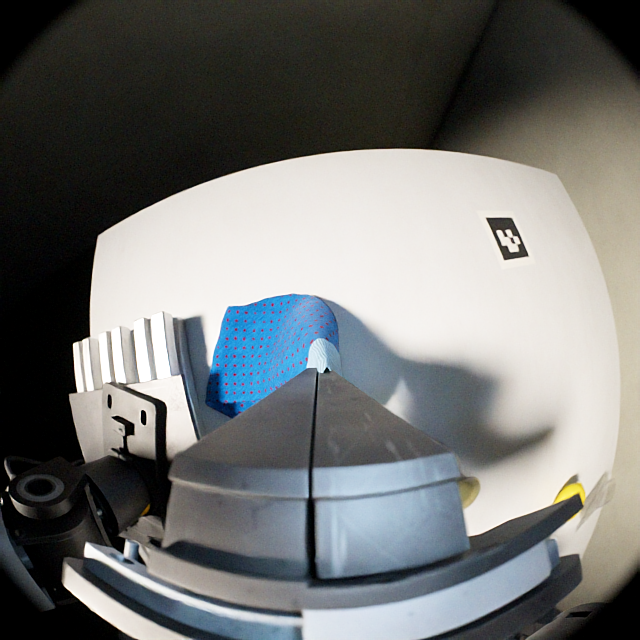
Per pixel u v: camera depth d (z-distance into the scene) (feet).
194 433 0.516
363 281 0.746
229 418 0.669
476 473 0.631
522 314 0.736
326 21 1.058
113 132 1.558
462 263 0.765
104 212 2.792
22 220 1.501
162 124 1.884
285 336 0.593
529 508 0.575
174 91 1.495
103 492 0.283
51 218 2.035
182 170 2.845
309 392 0.256
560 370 0.694
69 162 1.461
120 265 0.755
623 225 0.706
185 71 1.291
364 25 1.112
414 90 2.117
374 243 0.770
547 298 0.751
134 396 0.495
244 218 0.784
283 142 2.958
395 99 2.315
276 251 0.761
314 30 1.176
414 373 0.698
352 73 1.860
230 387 0.645
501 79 1.196
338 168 0.828
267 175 0.820
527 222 0.818
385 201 0.802
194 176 3.076
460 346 0.713
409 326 0.723
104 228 3.149
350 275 0.749
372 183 0.816
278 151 3.125
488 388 0.688
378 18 0.992
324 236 0.772
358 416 0.182
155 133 1.964
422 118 2.675
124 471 0.395
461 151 2.676
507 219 0.812
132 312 0.722
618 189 0.615
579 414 0.651
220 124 2.288
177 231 0.777
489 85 1.428
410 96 2.239
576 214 0.871
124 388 0.513
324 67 1.739
